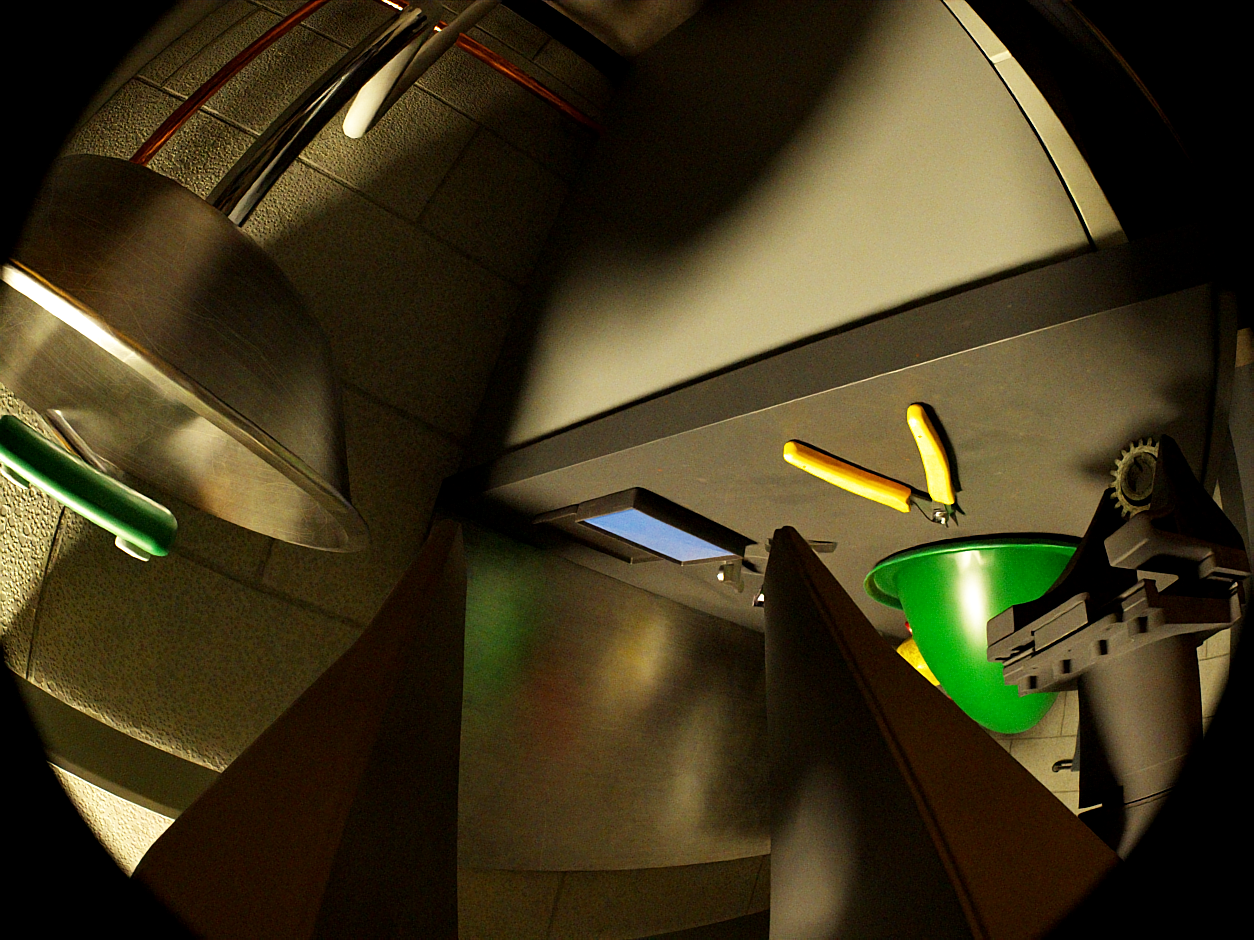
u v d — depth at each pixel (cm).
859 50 35.2
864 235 27.6
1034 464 25.0
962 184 23.2
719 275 36.5
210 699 37.2
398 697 5.6
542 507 47.7
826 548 42.0
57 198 9.6
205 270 14.2
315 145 51.5
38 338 21.0
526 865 50.9
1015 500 28.9
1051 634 15.4
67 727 23.1
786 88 41.2
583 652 61.7
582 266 55.7
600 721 61.2
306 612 45.2
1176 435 18.4
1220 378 13.4
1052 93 66.0
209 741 36.0
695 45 67.1
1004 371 19.7
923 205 25.0
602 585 65.0
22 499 27.8
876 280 25.8
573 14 82.3
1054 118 19.3
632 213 52.5
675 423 31.7
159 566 36.8
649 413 34.0
